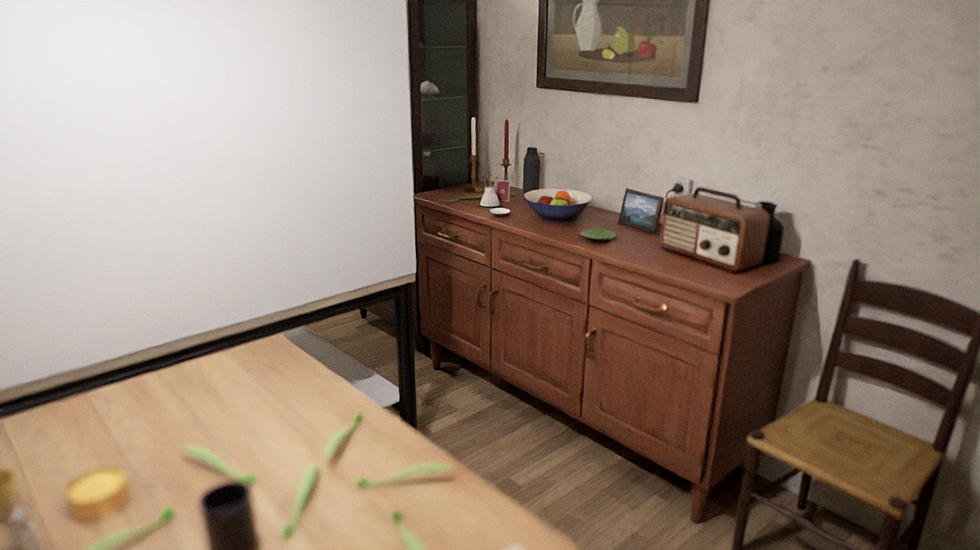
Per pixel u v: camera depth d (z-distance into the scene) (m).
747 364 2.095
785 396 2.369
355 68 1.998
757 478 2.500
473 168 3.005
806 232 2.175
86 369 1.724
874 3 1.878
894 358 2.064
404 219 2.275
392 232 2.256
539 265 2.464
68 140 1.555
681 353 2.078
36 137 1.512
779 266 2.107
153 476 1.321
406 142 2.195
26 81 1.472
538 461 2.591
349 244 2.153
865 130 1.972
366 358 3.381
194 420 1.507
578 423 2.839
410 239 2.316
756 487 2.451
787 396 2.363
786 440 1.959
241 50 1.762
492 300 2.719
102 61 1.558
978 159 1.784
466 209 2.737
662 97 2.424
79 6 1.499
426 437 2.738
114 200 1.655
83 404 1.568
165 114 1.680
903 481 1.783
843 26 1.950
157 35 1.620
